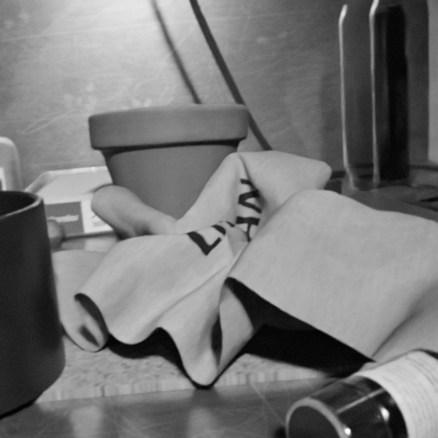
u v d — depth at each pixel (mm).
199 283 290
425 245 252
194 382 261
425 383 198
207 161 424
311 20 718
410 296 240
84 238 526
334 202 272
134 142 407
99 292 262
